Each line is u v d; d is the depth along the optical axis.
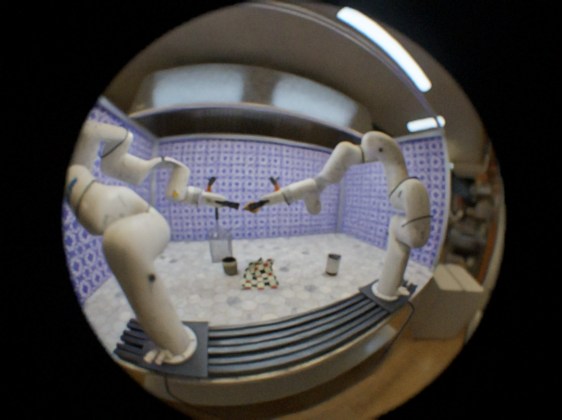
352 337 0.290
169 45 0.348
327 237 1.366
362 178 1.194
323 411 0.307
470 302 0.378
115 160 0.188
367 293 0.446
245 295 0.513
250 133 1.675
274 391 0.401
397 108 1.338
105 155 0.151
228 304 0.448
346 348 0.271
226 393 0.341
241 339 0.273
